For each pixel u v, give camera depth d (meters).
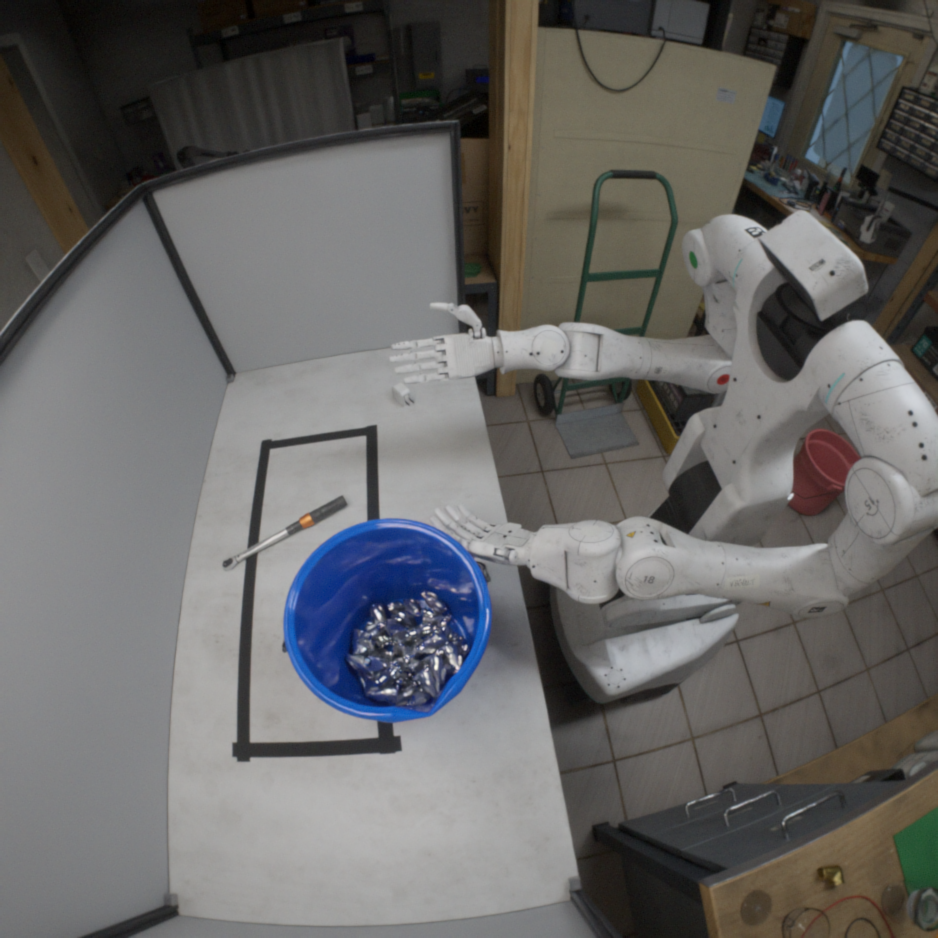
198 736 0.673
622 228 1.599
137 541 0.709
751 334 0.522
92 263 0.599
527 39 0.956
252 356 1.180
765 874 0.455
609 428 2.111
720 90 1.117
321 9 1.750
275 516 0.939
